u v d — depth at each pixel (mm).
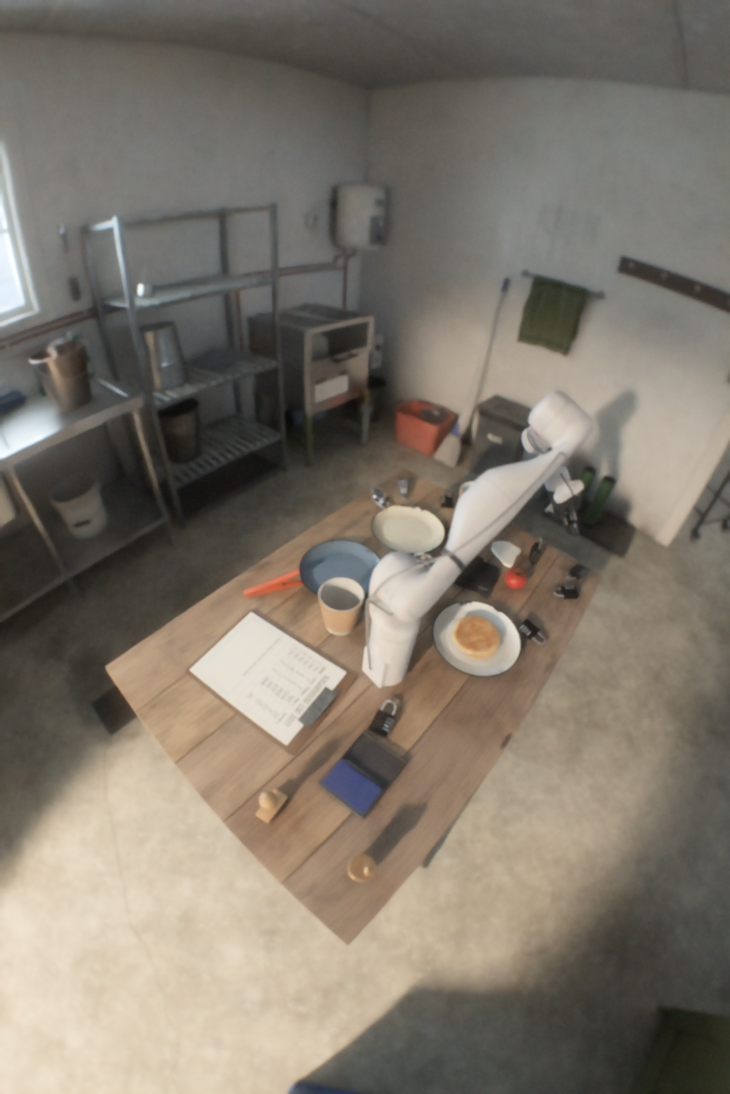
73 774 1331
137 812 1269
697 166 1210
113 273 1728
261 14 976
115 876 1091
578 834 1251
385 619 768
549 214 1879
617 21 730
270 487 2687
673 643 1876
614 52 935
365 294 3076
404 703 867
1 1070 541
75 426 1486
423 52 1329
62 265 1513
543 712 1628
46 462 1989
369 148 2274
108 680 1647
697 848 1138
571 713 1619
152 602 1975
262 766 755
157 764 1411
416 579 676
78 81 1006
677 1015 655
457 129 1857
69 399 1531
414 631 773
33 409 1620
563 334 2192
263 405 3033
